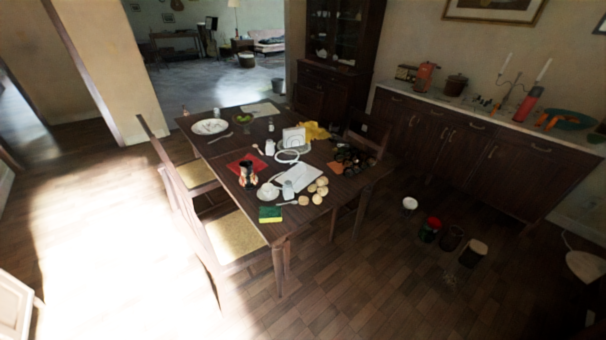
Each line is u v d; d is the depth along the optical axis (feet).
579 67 5.435
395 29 8.434
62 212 6.495
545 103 6.092
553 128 5.488
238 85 16.492
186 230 2.864
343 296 4.907
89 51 7.480
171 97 14.092
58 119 10.671
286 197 3.676
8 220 6.206
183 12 21.305
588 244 6.235
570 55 5.476
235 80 17.465
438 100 6.835
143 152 9.096
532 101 5.348
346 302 4.811
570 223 6.525
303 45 12.422
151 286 4.936
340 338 4.292
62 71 10.044
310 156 4.780
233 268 3.819
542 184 5.554
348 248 5.870
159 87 15.530
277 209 3.394
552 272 5.529
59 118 10.676
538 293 5.106
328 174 4.303
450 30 7.143
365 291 5.009
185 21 21.727
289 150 4.942
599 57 5.164
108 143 9.547
